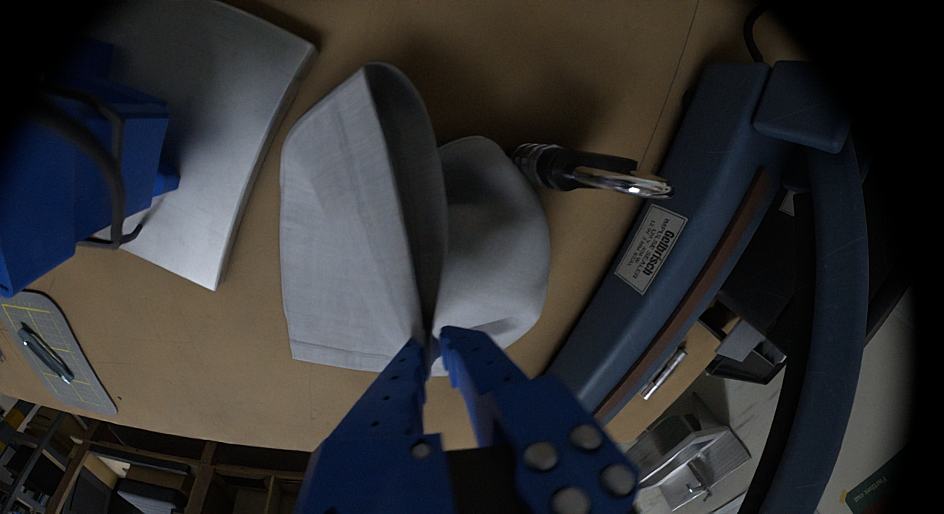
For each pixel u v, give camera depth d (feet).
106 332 0.518
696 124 0.343
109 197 0.185
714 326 0.906
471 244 0.409
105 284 0.438
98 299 0.454
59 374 0.514
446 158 0.409
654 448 3.025
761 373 2.096
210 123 0.295
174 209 0.367
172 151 0.301
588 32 0.292
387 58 0.320
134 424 0.782
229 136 0.320
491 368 0.270
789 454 0.243
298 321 0.630
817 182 0.181
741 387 2.717
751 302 0.574
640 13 0.248
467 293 0.445
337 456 0.175
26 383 0.515
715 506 2.739
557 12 0.271
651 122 0.410
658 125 0.413
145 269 0.455
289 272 0.545
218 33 0.204
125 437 5.044
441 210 0.345
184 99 0.254
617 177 0.250
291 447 0.995
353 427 0.224
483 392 0.240
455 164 0.411
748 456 2.434
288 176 0.409
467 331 0.348
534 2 0.260
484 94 0.379
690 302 0.501
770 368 2.100
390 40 0.299
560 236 0.592
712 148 0.325
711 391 3.179
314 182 0.333
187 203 0.368
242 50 0.235
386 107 0.318
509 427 0.167
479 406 0.244
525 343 0.809
